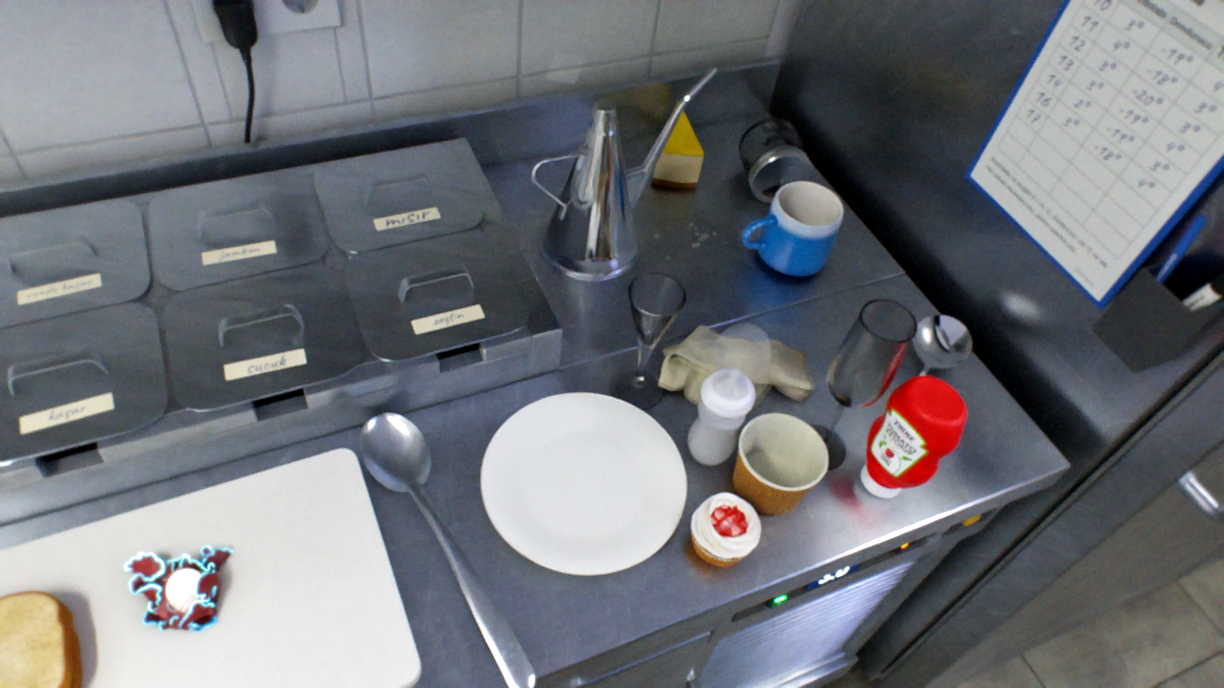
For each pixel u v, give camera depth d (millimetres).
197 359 842
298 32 990
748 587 828
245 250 940
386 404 894
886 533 881
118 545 777
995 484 933
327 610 758
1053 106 888
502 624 769
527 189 1166
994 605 1192
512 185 1168
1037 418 1032
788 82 1324
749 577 835
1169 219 805
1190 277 816
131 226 946
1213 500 911
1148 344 818
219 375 833
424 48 1070
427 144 1094
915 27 1056
